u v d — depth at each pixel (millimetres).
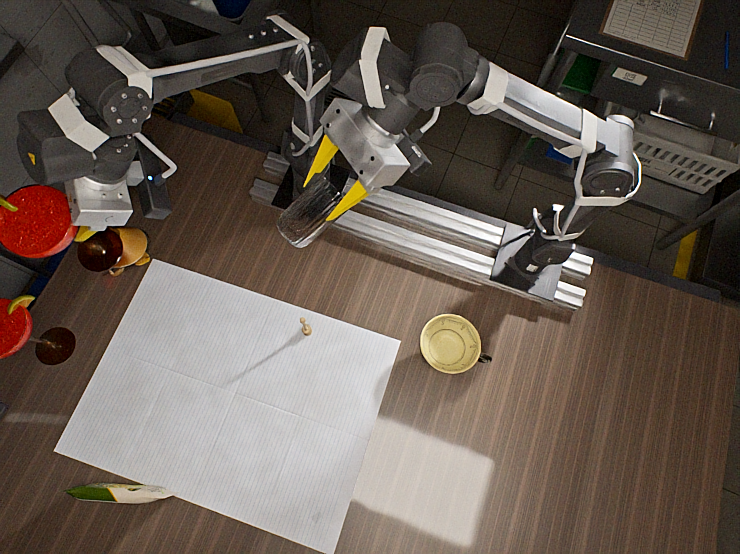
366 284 1077
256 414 988
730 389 1012
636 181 701
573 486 951
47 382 1006
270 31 666
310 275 1083
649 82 1325
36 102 1680
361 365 1021
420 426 983
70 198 632
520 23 2383
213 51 608
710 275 1882
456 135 2182
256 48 610
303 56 684
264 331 1042
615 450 973
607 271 1091
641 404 1001
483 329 1047
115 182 633
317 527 925
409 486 948
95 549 912
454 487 949
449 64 527
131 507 934
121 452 964
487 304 1065
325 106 2222
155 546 914
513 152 1841
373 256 1098
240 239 1108
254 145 1190
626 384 1013
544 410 995
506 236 1065
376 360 1024
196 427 979
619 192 668
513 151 1838
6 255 1600
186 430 978
